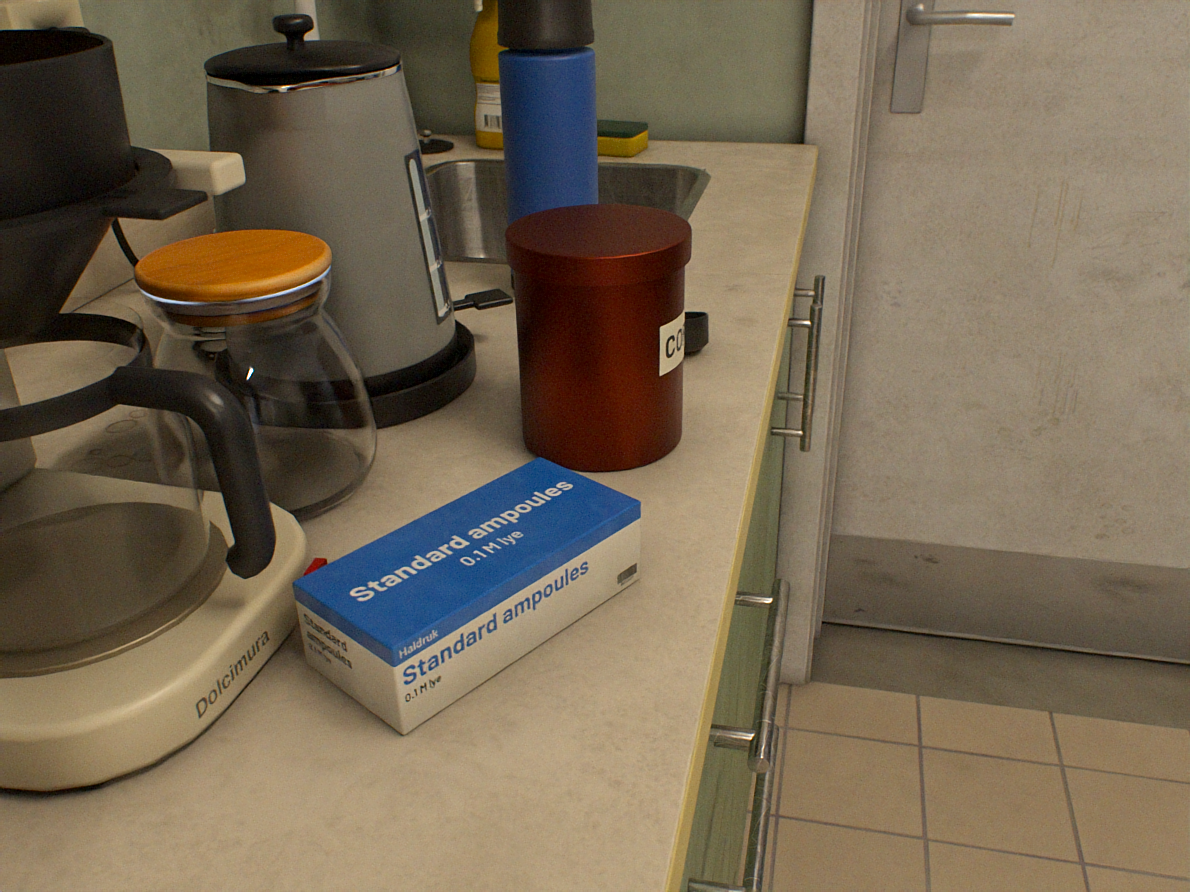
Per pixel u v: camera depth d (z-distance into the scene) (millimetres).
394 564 470
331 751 433
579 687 464
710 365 769
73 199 372
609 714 449
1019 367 1653
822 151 1400
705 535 570
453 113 1512
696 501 601
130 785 419
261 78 630
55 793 416
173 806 409
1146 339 1591
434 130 1529
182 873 381
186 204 374
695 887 648
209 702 433
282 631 483
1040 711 1742
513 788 413
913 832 1528
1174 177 1481
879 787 1604
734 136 1440
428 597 448
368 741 438
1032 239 1561
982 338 1645
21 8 785
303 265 545
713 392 728
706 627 500
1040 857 1486
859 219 1566
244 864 384
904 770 1634
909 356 1684
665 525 579
